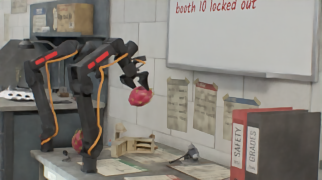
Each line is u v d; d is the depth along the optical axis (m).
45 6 4.730
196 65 2.734
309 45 2.075
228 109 2.535
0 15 6.187
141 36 3.269
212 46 2.621
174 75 2.949
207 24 2.653
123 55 2.390
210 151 2.672
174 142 2.961
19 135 3.474
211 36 2.626
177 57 2.897
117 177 2.260
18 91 3.696
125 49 2.404
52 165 2.474
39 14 4.870
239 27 2.439
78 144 2.668
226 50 2.525
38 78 2.719
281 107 2.099
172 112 2.969
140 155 2.706
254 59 2.354
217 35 2.584
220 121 2.596
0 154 3.460
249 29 2.380
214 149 2.645
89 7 3.789
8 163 3.409
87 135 2.317
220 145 2.600
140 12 3.275
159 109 3.096
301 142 1.959
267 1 2.276
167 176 2.289
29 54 4.557
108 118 3.698
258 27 2.328
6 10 5.957
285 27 2.186
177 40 2.894
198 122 2.752
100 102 3.715
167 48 2.975
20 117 3.468
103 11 3.678
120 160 2.572
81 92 2.250
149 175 2.309
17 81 4.464
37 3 5.014
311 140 1.985
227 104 2.541
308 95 2.100
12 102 3.575
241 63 2.432
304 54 2.098
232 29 2.484
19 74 4.530
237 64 2.456
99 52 2.314
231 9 2.488
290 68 2.165
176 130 2.936
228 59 2.513
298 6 2.121
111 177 2.257
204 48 2.679
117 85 3.569
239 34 2.440
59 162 2.507
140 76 2.435
